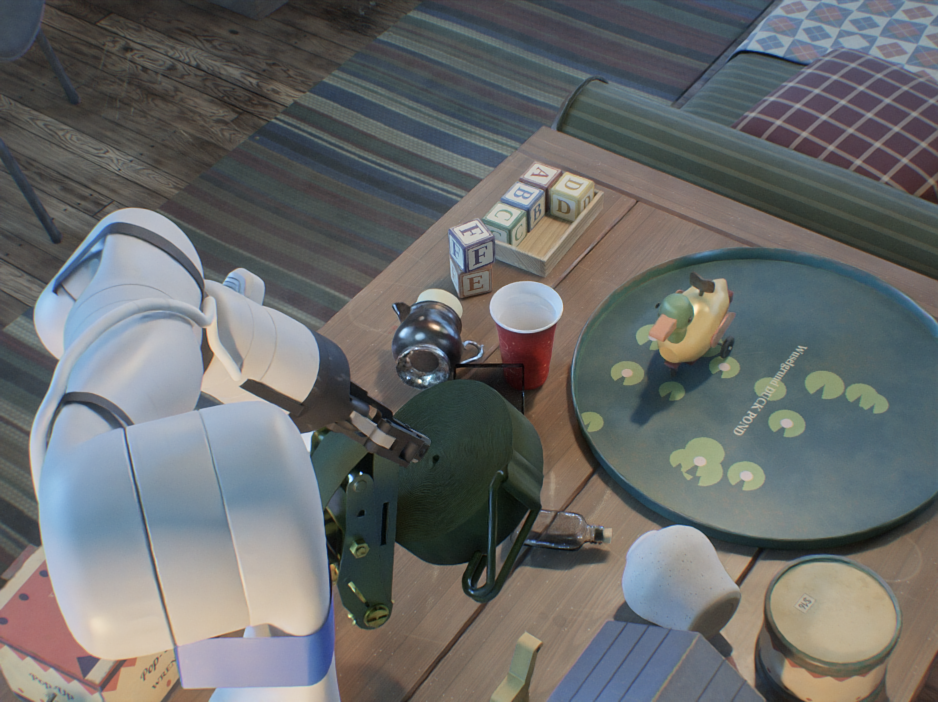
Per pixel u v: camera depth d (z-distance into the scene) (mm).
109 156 3147
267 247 2903
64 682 1217
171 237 830
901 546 1405
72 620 527
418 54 3386
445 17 3498
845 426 1513
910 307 1629
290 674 584
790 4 2686
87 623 524
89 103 3294
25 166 3131
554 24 3459
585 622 1354
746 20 3445
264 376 931
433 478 1170
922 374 1563
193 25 3517
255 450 541
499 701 1245
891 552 1400
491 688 1306
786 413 1529
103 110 3272
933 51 2532
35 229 2975
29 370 2674
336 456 1106
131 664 1218
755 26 3433
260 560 535
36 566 1261
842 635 1235
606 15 3481
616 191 1819
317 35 3467
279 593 546
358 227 2939
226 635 1357
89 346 688
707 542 1313
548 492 1468
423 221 2946
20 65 3416
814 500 1444
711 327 1532
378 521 1119
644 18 3465
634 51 3365
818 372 1570
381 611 1160
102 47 3460
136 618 528
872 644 1227
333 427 1040
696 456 1490
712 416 1529
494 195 1815
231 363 888
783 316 1635
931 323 1605
